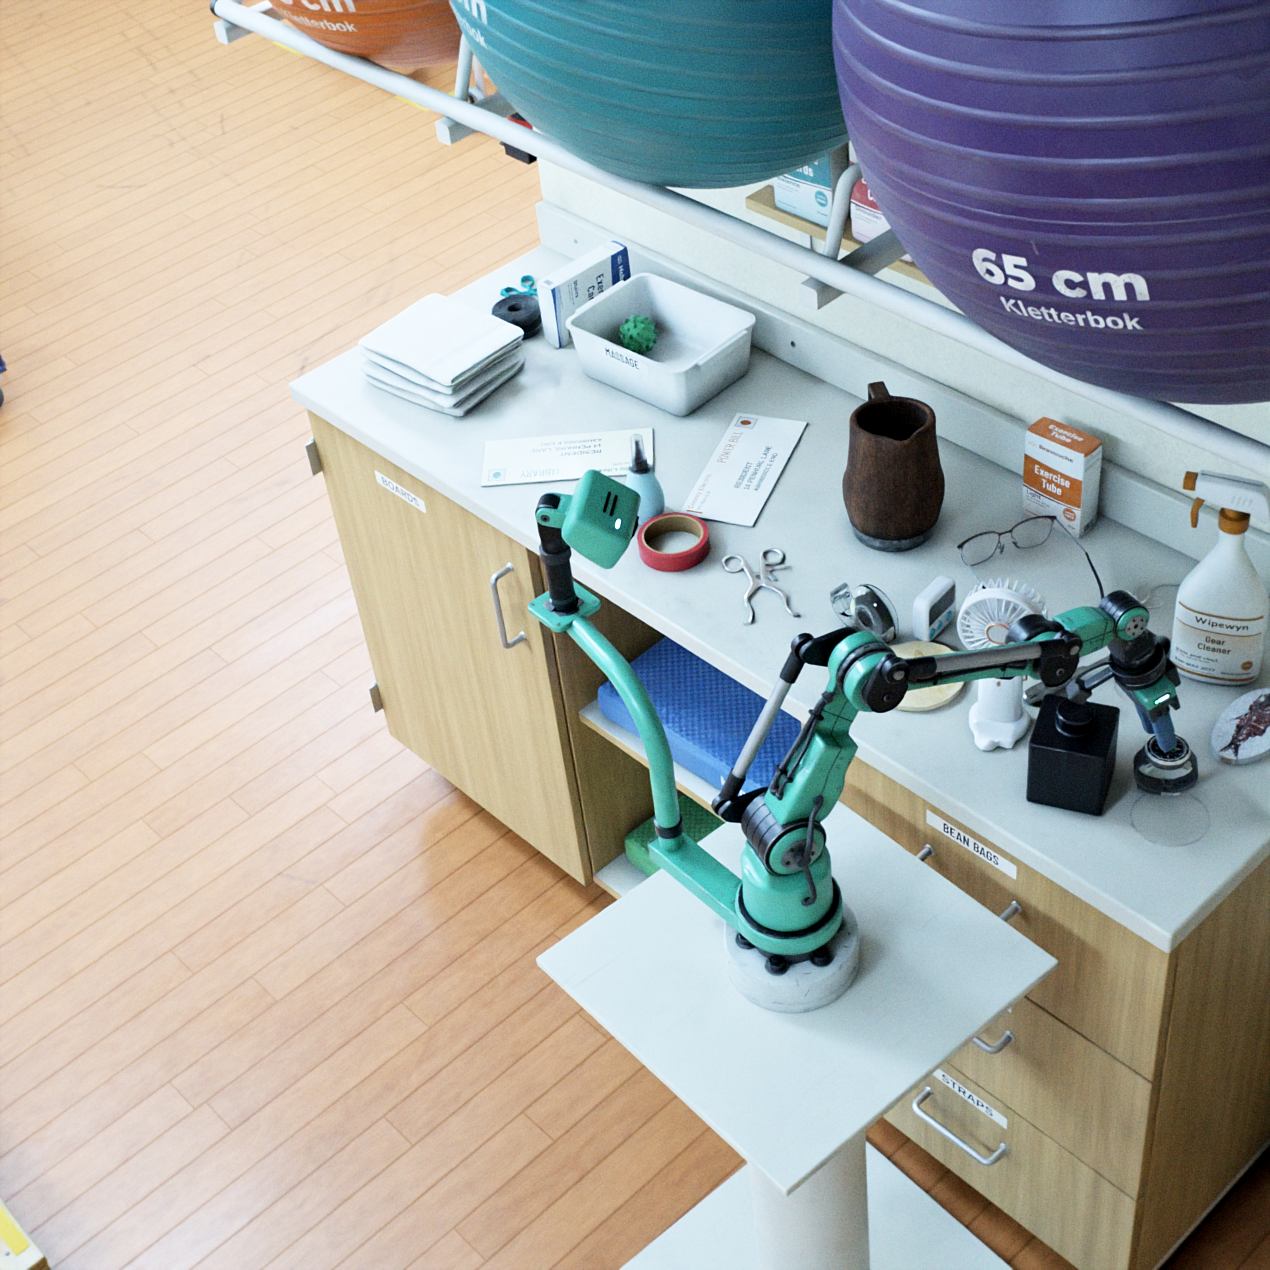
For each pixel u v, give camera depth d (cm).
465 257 484.1
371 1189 280.2
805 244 264.9
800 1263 231.6
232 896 326.8
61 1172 287.8
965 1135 252.8
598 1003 202.6
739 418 269.6
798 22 177.8
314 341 460.7
